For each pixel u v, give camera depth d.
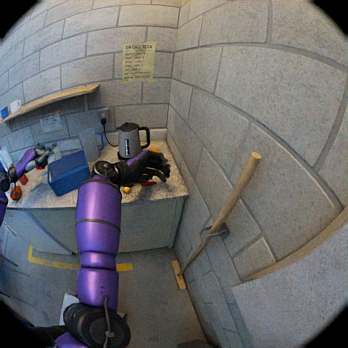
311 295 0.061
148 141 0.943
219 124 0.451
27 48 0.268
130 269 1.132
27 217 0.568
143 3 0.421
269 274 0.153
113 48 0.624
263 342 0.077
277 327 0.079
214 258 0.546
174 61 0.779
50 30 0.292
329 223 0.124
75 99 0.765
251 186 0.338
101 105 0.871
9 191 0.528
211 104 0.476
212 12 0.284
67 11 0.240
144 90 0.895
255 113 0.291
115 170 0.466
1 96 0.352
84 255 0.234
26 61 0.347
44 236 0.745
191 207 0.780
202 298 0.685
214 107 0.462
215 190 0.522
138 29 0.574
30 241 0.760
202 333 0.642
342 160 0.104
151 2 0.427
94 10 0.347
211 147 0.522
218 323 0.449
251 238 0.335
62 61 0.534
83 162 0.839
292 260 0.130
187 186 0.813
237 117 0.359
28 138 0.753
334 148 0.118
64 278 0.842
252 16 0.161
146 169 0.711
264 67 0.220
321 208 0.146
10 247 0.710
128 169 0.510
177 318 0.785
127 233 0.940
